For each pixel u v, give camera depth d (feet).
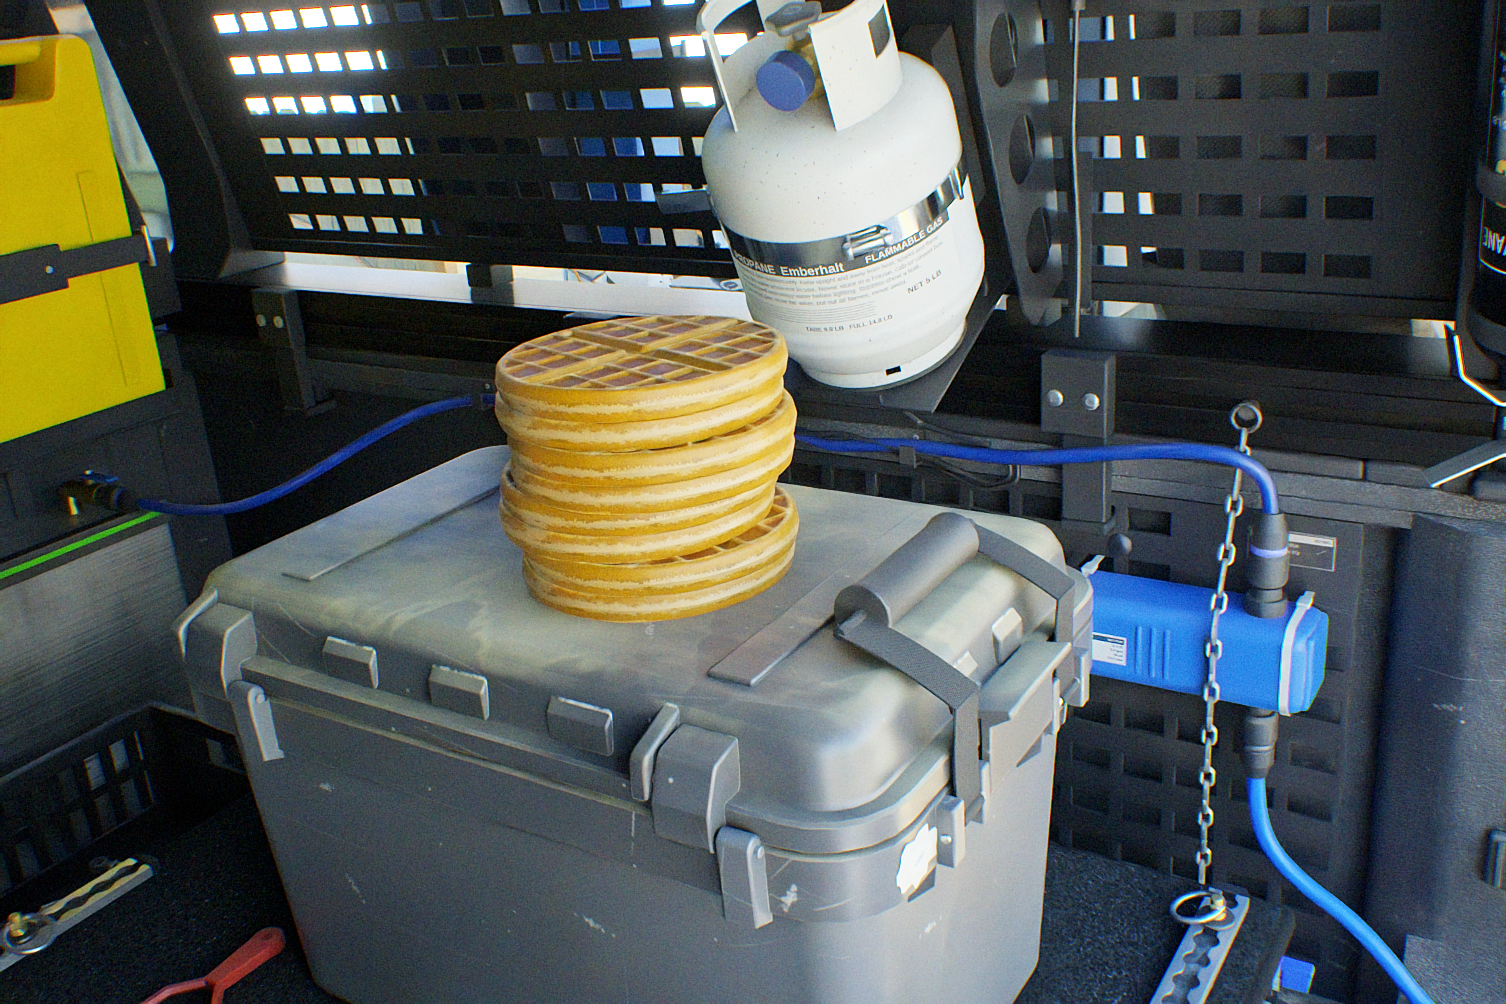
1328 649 4.065
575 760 2.593
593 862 2.760
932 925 2.760
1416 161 3.571
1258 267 3.933
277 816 3.344
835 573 2.914
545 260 5.326
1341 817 4.217
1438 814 3.844
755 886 2.393
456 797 2.815
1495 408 3.518
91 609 5.593
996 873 3.040
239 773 5.470
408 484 3.673
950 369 3.933
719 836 2.391
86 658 5.602
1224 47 3.660
